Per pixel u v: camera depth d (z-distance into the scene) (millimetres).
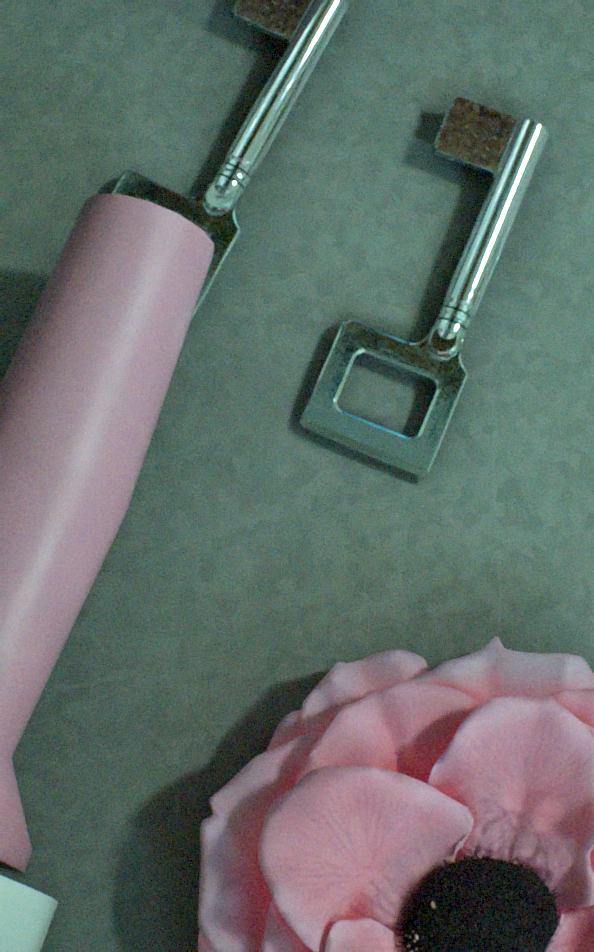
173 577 379
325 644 377
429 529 383
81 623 376
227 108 403
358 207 399
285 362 390
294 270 395
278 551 381
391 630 378
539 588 381
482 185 401
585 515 385
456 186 401
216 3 409
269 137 396
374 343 388
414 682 354
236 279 394
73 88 403
